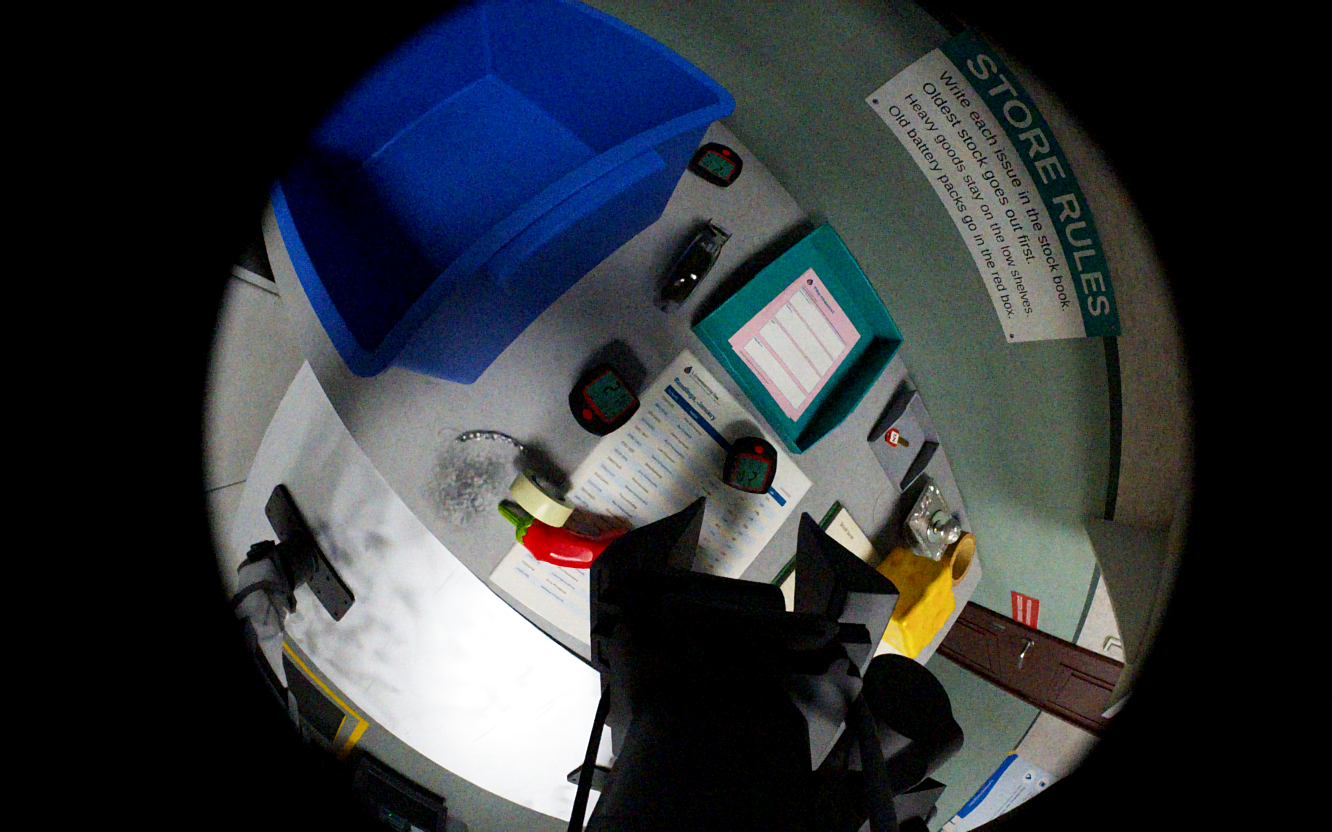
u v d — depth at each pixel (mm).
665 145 161
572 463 302
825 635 81
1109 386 180
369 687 266
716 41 214
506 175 245
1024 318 241
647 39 125
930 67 120
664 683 85
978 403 379
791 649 83
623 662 86
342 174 152
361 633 271
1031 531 412
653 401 322
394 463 241
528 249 130
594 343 300
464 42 126
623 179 140
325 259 100
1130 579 162
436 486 258
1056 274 176
